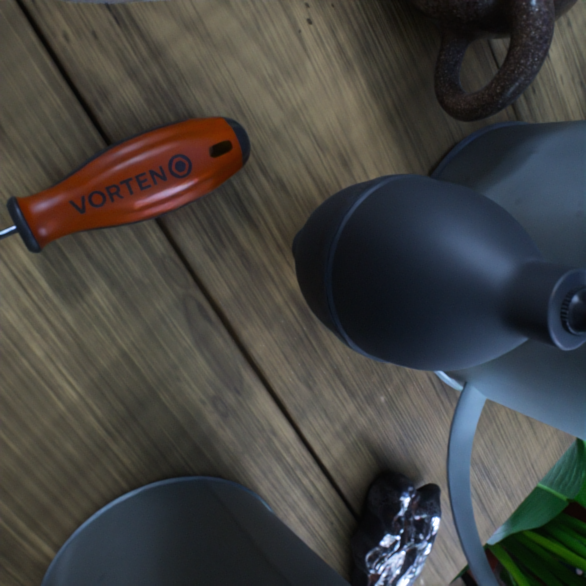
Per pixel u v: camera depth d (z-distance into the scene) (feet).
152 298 0.593
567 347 0.343
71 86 0.561
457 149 0.756
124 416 0.589
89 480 0.576
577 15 0.891
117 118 0.559
